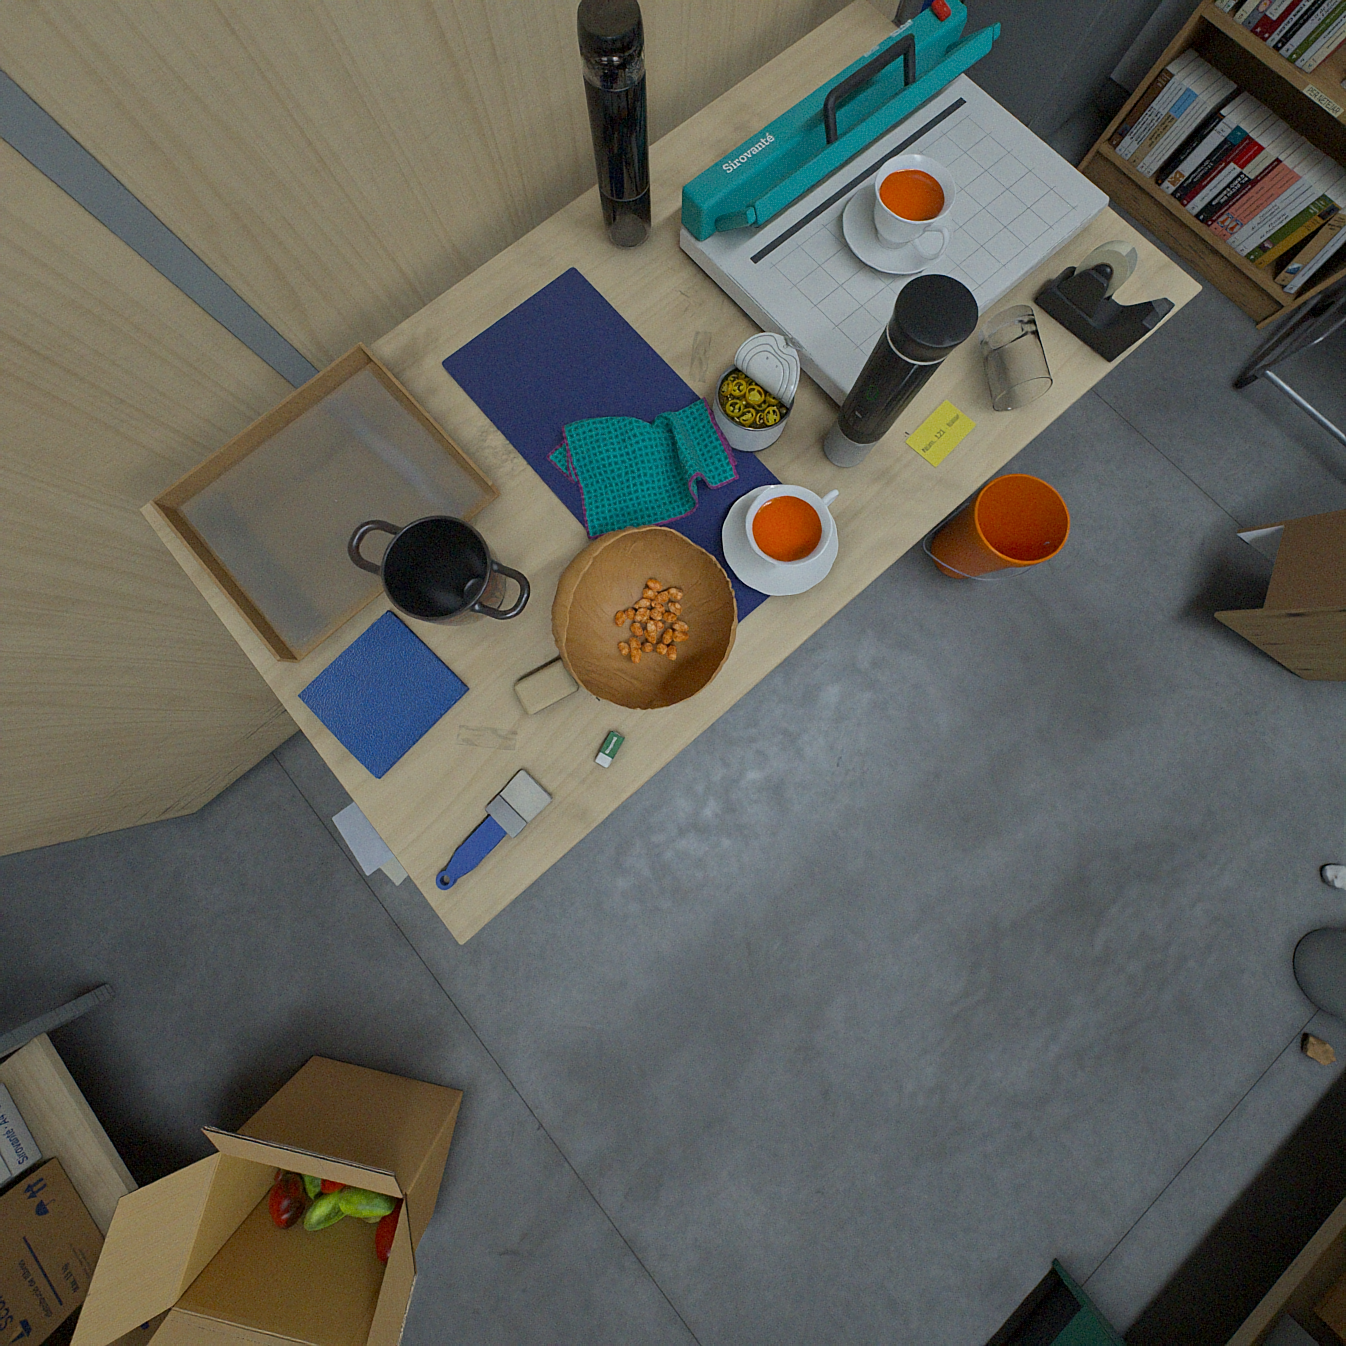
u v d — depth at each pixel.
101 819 1.081
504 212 0.650
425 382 0.623
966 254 0.614
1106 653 1.439
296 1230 1.124
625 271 0.649
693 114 0.725
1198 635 1.448
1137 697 1.419
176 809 1.263
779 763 1.388
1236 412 1.561
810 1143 1.242
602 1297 1.191
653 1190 1.226
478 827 0.532
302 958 1.306
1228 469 1.530
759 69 0.701
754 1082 1.263
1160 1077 1.267
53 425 0.507
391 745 0.544
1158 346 1.597
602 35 0.444
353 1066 1.259
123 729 0.913
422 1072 1.265
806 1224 1.215
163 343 0.516
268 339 0.575
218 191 0.457
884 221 0.569
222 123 0.427
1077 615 1.457
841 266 0.611
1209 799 1.376
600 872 1.342
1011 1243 1.210
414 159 0.539
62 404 0.499
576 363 0.624
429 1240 1.208
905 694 1.419
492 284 0.646
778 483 0.599
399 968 1.303
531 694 0.542
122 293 0.466
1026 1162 1.237
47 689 0.740
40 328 0.448
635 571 0.551
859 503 0.599
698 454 0.595
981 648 1.441
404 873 1.339
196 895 1.330
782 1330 1.181
